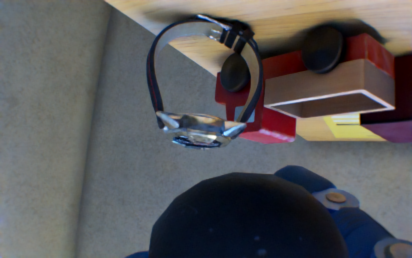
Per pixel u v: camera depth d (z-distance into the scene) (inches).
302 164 26.30
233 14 10.10
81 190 35.49
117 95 35.75
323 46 9.86
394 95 10.23
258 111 11.68
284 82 10.97
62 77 33.62
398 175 23.16
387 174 23.50
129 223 32.16
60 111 33.46
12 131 29.24
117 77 36.24
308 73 10.39
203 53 12.94
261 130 11.55
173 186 30.84
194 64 32.29
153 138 32.74
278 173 5.64
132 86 35.08
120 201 33.08
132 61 35.74
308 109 12.32
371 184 23.85
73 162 34.72
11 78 29.11
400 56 11.29
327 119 19.52
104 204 33.88
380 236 4.13
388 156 23.69
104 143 35.32
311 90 10.21
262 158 27.78
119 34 37.37
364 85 9.12
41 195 31.58
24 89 30.20
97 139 35.85
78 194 35.16
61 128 33.56
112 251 32.44
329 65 9.69
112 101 35.90
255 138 12.59
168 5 9.94
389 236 4.17
